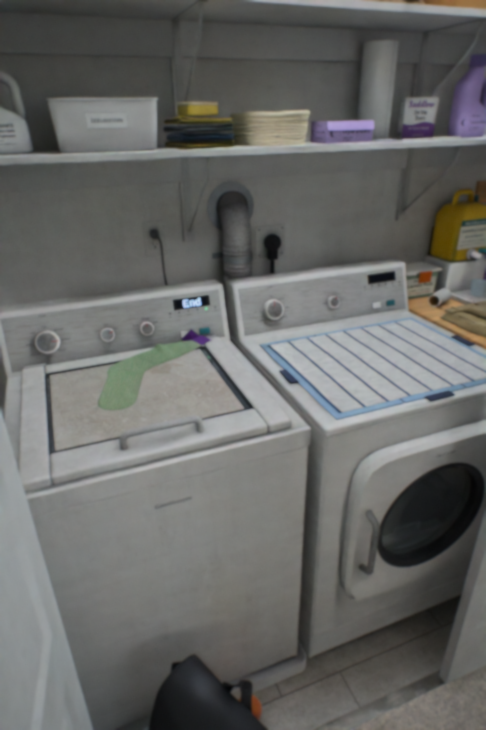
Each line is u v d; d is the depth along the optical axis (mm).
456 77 1778
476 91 1614
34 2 1144
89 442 1065
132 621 1203
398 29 1582
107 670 1245
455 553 1509
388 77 1544
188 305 1544
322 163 1710
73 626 1137
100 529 1047
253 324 1619
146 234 1603
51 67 1327
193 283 1588
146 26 1352
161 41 1380
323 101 1638
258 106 1568
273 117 1347
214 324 1581
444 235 1922
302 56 1536
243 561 1260
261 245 1769
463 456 1310
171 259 1675
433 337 1594
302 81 1585
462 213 1847
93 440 1071
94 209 1518
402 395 1264
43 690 693
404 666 1555
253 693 1489
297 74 1570
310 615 1463
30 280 1537
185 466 1059
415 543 1500
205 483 1101
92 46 1327
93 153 1194
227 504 1153
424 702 1458
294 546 1310
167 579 1186
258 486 1166
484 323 1644
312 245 1853
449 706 1447
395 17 1392
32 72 1317
